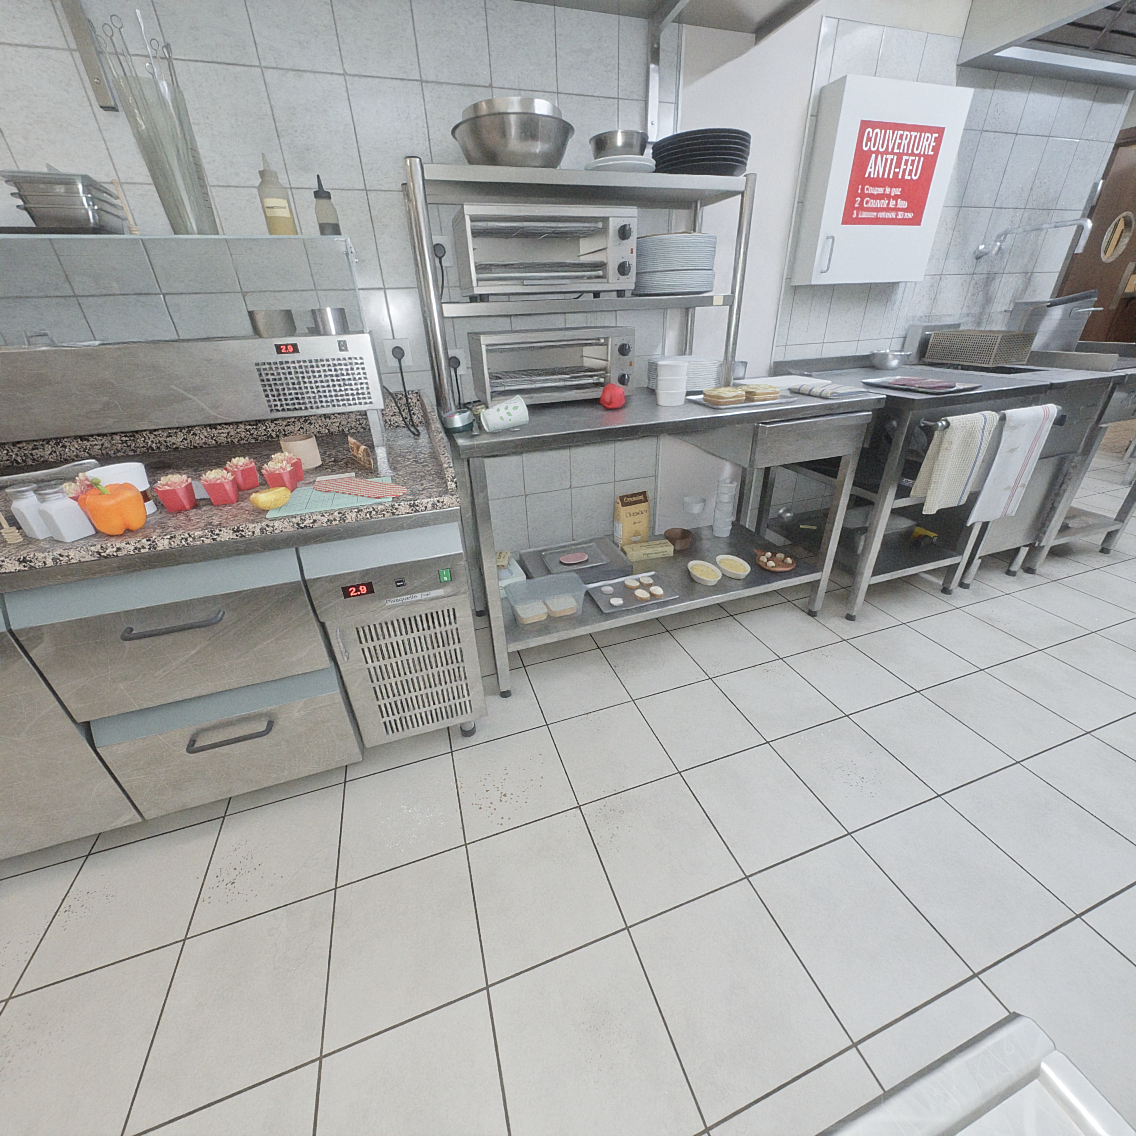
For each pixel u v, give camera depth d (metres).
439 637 1.234
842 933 0.994
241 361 1.178
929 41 1.721
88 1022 0.910
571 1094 0.804
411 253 1.500
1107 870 1.084
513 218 1.325
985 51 1.697
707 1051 0.845
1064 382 1.702
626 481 2.101
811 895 1.060
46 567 0.858
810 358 2.095
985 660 1.717
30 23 1.088
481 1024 0.887
